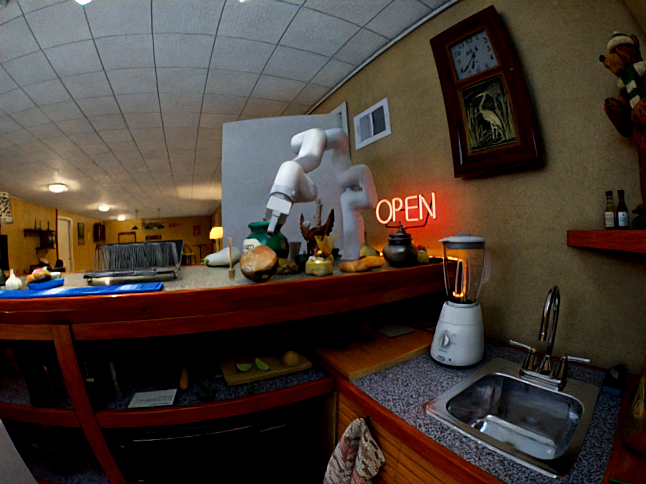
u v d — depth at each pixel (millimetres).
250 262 659
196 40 1004
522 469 247
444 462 341
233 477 580
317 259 736
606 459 145
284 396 627
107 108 1427
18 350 473
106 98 1295
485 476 267
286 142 1639
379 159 1334
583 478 149
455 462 322
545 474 209
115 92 1266
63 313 405
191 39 986
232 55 1194
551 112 517
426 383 608
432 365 701
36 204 3585
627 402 222
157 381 646
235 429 581
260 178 1663
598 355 419
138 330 485
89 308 433
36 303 370
